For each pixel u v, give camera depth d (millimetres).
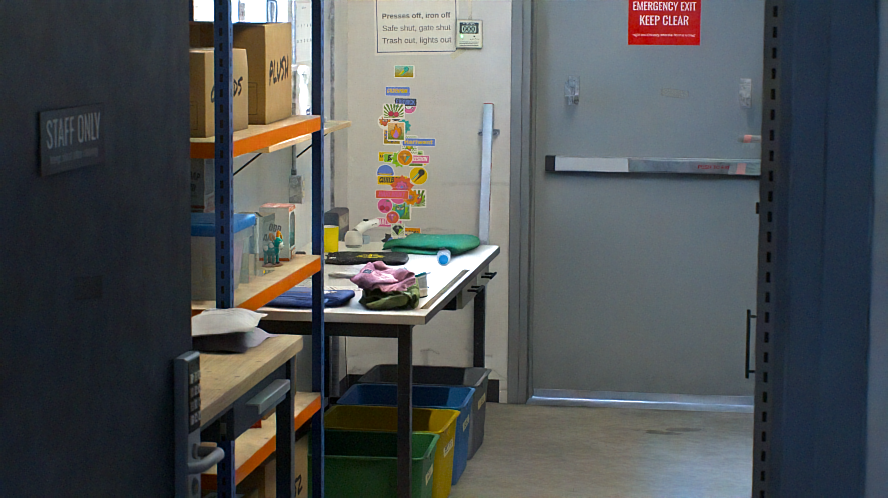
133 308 3265
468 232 8762
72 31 2973
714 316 8755
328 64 8377
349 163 8806
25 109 2812
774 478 2265
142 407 3322
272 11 7655
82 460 3066
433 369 8074
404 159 8765
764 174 3860
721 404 8801
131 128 3230
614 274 8799
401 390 6425
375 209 8813
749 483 7430
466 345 8825
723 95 8633
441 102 8711
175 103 3437
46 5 2874
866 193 2104
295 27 7694
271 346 4990
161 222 3385
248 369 4692
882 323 2130
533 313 8870
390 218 8806
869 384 2140
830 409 2138
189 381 3475
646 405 8769
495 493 7259
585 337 8853
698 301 8757
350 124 7844
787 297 2211
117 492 3219
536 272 8851
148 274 3330
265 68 5791
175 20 3423
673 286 8766
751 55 8594
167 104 3397
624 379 8849
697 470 7624
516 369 8791
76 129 2991
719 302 8744
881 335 2132
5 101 2745
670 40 8639
